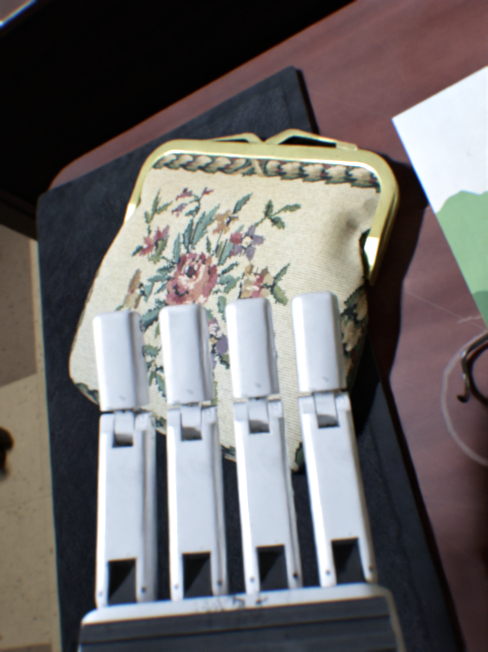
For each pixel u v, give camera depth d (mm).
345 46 315
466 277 252
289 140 300
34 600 1232
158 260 301
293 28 395
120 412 165
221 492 157
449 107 275
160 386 282
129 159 369
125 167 369
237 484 279
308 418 162
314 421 161
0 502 1348
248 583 146
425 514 240
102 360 163
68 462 330
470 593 225
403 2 304
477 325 248
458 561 230
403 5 304
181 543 149
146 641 128
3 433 1348
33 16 351
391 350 263
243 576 266
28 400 1384
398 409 255
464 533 231
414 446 248
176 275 293
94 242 366
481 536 228
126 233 317
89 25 363
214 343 273
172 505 154
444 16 291
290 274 261
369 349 264
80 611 302
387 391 260
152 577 149
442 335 254
